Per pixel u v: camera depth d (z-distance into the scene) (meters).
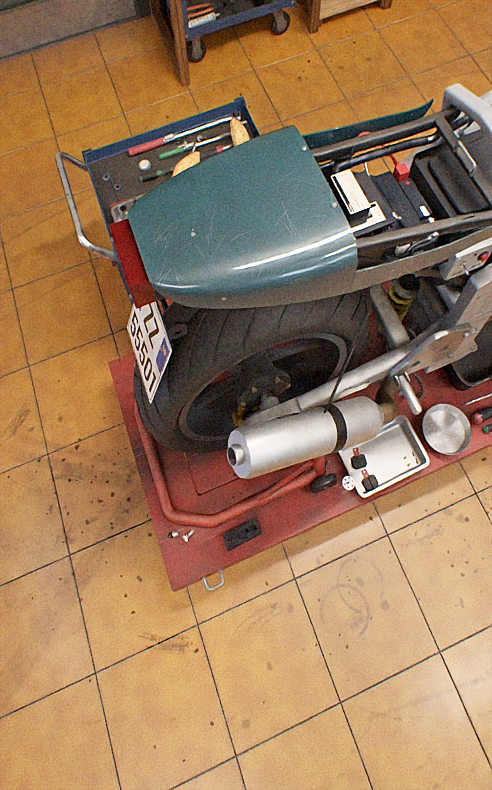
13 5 2.441
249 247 0.815
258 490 1.571
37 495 1.791
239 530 1.506
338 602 1.635
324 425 1.151
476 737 1.492
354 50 2.562
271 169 0.872
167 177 1.643
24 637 1.626
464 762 1.471
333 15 2.662
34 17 2.511
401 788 1.453
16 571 1.700
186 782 1.474
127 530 1.741
